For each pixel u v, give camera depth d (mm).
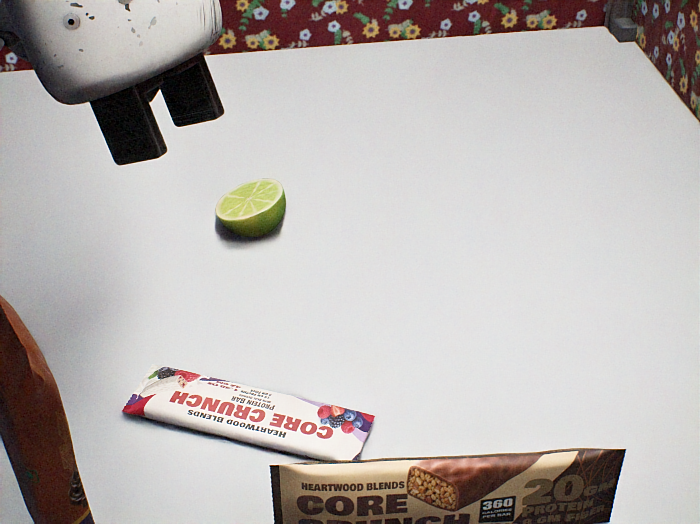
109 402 686
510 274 787
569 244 815
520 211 849
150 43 323
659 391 693
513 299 765
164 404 666
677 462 646
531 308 757
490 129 945
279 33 1053
